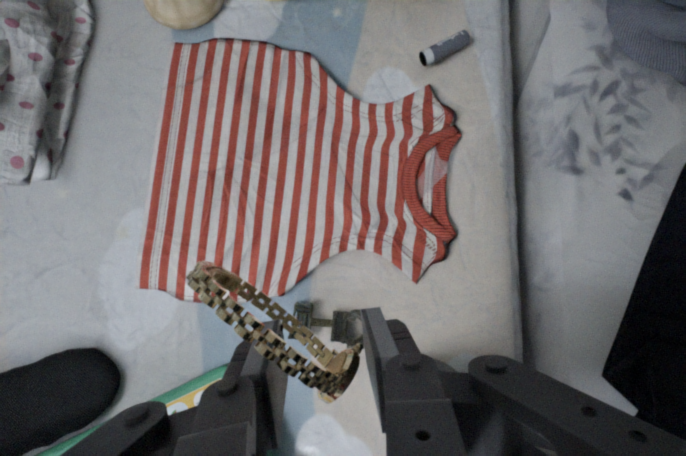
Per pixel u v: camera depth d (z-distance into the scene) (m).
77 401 0.320
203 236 0.345
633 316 0.312
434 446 0.060
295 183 0.353
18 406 0.321
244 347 0.123
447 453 0.058
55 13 0.374
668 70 0.328
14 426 0.318
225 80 0.367
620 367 0.303
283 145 0.358
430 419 0.066
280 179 0.353
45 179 0.354
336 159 0.356
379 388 0.101
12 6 0.335
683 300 0.306
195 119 0.361
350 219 0.348
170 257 0.342
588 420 0.069
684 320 0.303
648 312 0.311
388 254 0.342
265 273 0.339
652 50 0.334
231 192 0.351
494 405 0.082
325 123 0.361
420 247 0.345
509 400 0.078
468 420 0.085
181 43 0.374
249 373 0.099
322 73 0.367
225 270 0.146
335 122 0.361
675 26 0.314
